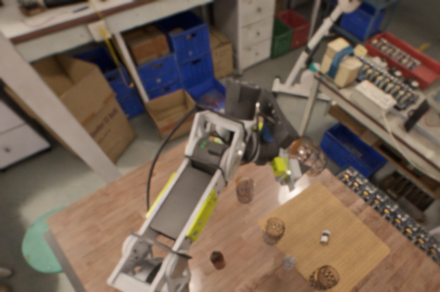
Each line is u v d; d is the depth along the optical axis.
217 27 2.400
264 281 0.714
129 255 0.286
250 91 0.329
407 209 1.735
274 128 0.372
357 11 2.483
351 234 0.792
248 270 0.725
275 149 0.429
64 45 1.418
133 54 1.771
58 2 1.369
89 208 0.779
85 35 1.447
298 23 2.726
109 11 1.430
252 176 0.870
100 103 1.615
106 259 0.714
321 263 0.744
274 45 2.521
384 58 1.409
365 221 0.820
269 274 0.724
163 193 0.311
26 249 1.151
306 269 0.733
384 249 0.776
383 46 1.500
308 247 0.764
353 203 0.848
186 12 2.067
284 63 2.644
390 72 1.395
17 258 1.597
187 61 2.081
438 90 1.395
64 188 1.836
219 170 0.323
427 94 1.374
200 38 2.006
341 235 0.788
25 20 1.318
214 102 2.296
